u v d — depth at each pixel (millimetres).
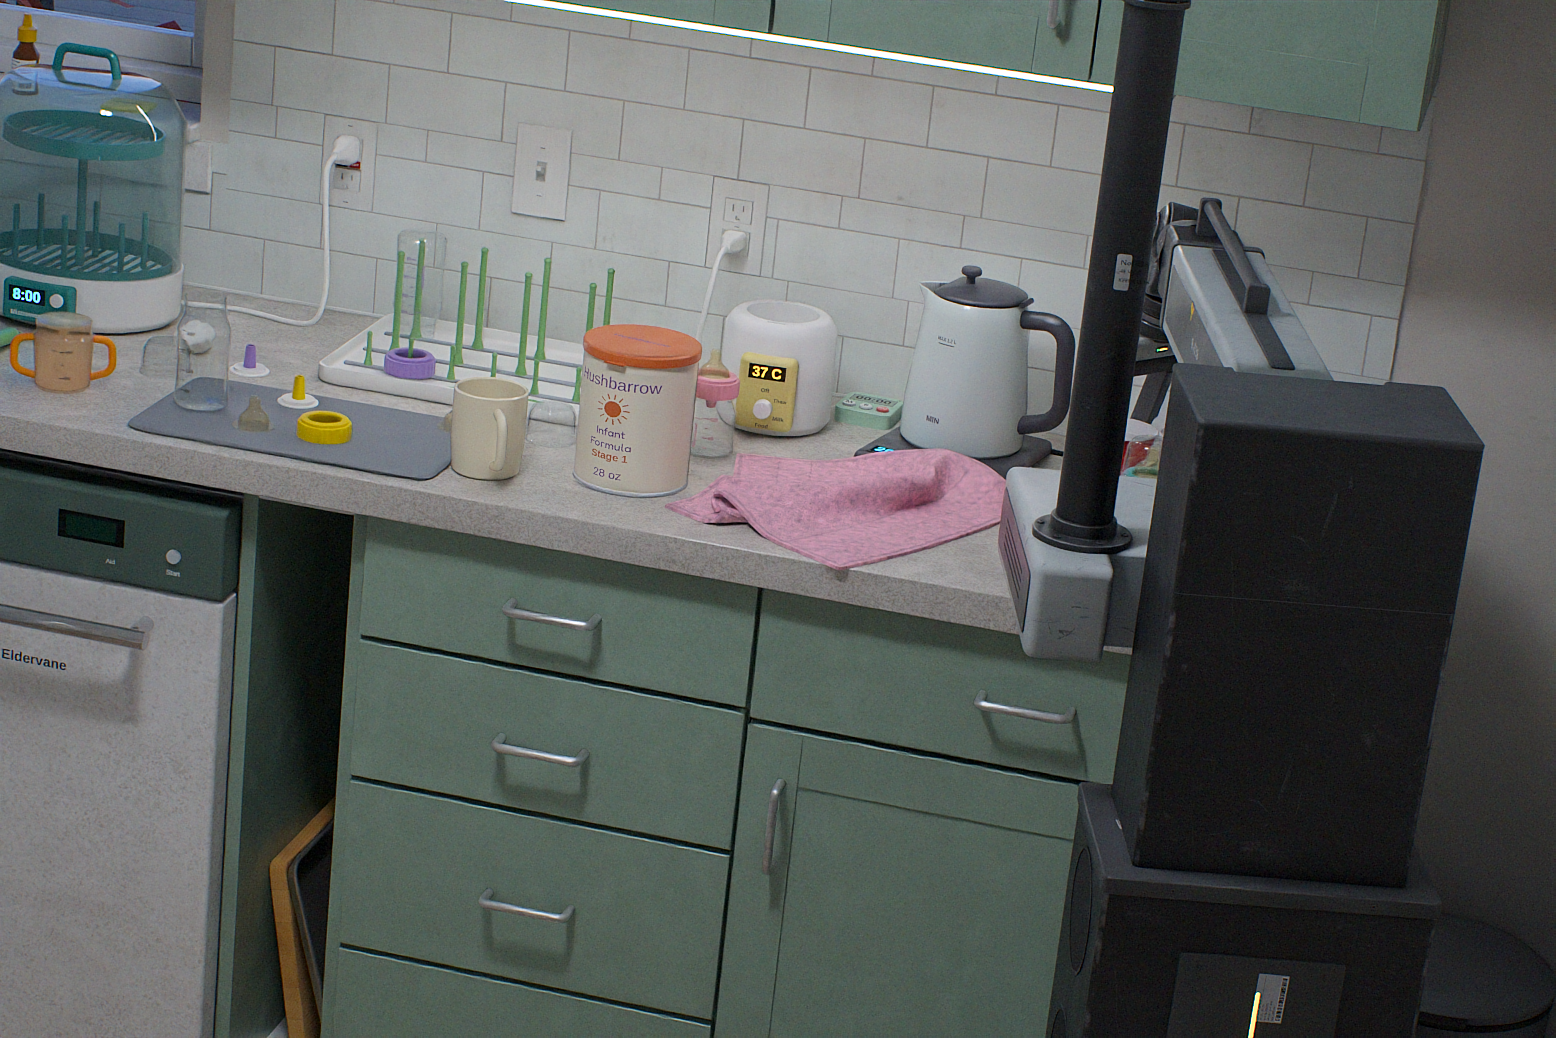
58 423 3825
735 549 3666
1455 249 3986
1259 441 2841
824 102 4115
